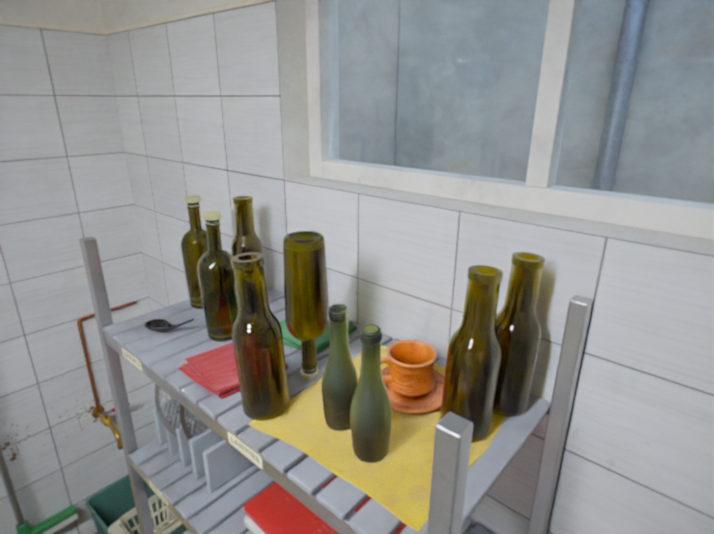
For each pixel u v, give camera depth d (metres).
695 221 0.684
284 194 1.166
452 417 0.447
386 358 0.778
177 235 1.614
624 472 0.763
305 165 1.195
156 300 1.885
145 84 1.493
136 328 1.057
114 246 1.776
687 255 0.627
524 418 0.767
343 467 0.660
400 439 0.716
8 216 1.499
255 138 1.186
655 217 0.716
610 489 0.787
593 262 0.711
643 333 0.689
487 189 0.891
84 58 1.557
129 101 1.597
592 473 0.802
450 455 0.434
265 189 1.213
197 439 1.076
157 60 1.406
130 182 1.761
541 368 0.815
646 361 0.697
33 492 1.759
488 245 0.823
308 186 1.099
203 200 1.436
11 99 1.435
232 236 1.378
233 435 0.748
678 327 0.657
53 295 1.654
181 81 1.348
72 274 1.685
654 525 0.752
